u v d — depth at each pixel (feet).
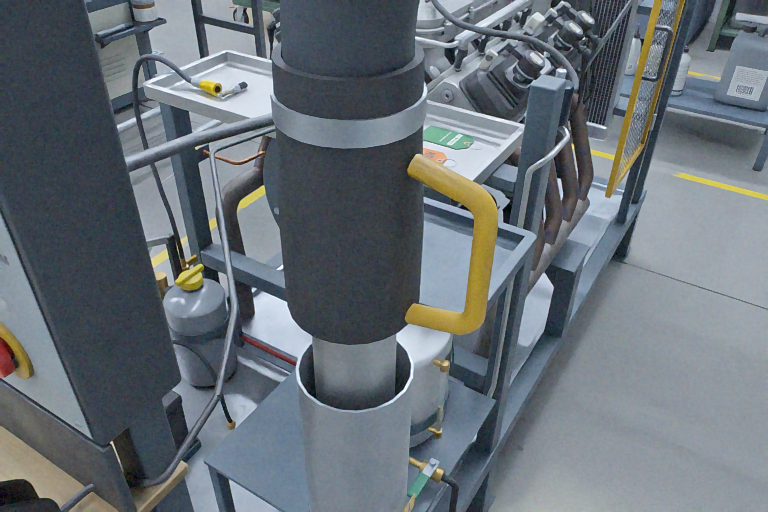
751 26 9.676
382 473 1.665
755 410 6.213
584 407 6.220
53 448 1.998
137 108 4.728
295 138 1.114
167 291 5.000
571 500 5.419
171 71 4.370
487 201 1.130
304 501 3.565
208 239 5.469
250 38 14.748
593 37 4.746
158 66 13.285
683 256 8.203
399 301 1.335
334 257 1.224
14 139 1.250
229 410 5.030
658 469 5.671
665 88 6.713
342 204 1.158
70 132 1.347
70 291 1.481
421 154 1.183
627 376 6.548
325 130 1.076
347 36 1.004
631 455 5.785
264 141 5.551
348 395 1.526
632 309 7.374
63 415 1.769
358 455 1.588
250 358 5.480
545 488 5.507
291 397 4.158
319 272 1.256
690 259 8.154
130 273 1.619
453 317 1.323
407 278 1.320
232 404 5.079
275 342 5.721
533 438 5.922
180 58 13.670
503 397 4.421
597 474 5.624
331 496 1.720
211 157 3.132
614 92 6.743
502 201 7.659
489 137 3.809
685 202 9.249
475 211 1.136
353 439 1.552
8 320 1.610
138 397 1.796
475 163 3.551
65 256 1.438
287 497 3.583
